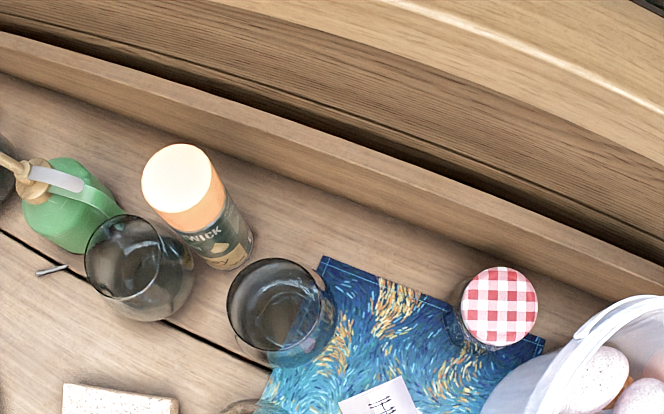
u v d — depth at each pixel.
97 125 0.539
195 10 0.394
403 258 0.484
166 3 0.398
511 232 0.412
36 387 0.449
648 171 0.337
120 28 0.468
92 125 0.540
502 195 0.481
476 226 0.432
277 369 0.454
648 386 0.347
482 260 0.481
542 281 0.472
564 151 0.369
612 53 0.204
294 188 0.508
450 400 0.440
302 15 0.246
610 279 0.411
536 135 0.368
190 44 0.450
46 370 0.455
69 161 0.442
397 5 0.213
